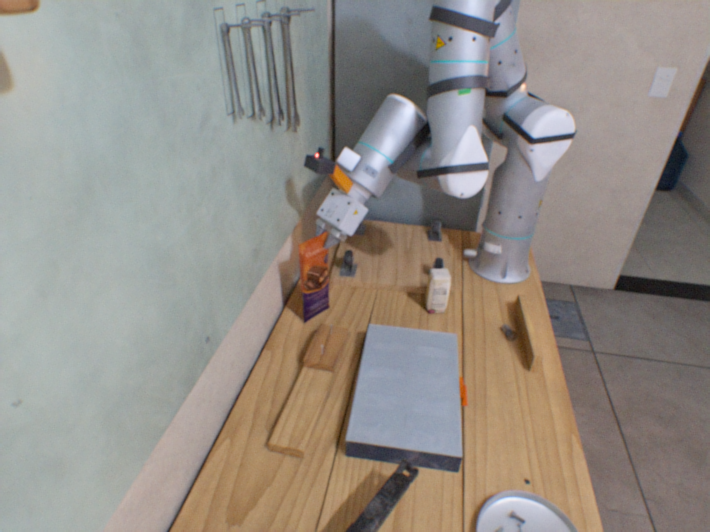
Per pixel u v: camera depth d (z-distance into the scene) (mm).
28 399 364
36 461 380
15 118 323
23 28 320
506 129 1008
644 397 2032
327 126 1218
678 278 2832
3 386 340
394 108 893
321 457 737
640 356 2248
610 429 1884
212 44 577
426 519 660
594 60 2095
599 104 2189
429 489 698
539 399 850
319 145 1160
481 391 862
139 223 476
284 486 695
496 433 785
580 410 1961
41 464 385
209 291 654
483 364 920
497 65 929
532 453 755
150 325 519
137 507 571
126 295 469
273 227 891
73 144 377
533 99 998
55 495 406
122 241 453
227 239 692
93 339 429
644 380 2116
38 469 383
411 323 1018
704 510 1612
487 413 820
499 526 653
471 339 981
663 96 2116
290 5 833
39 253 357
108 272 438
